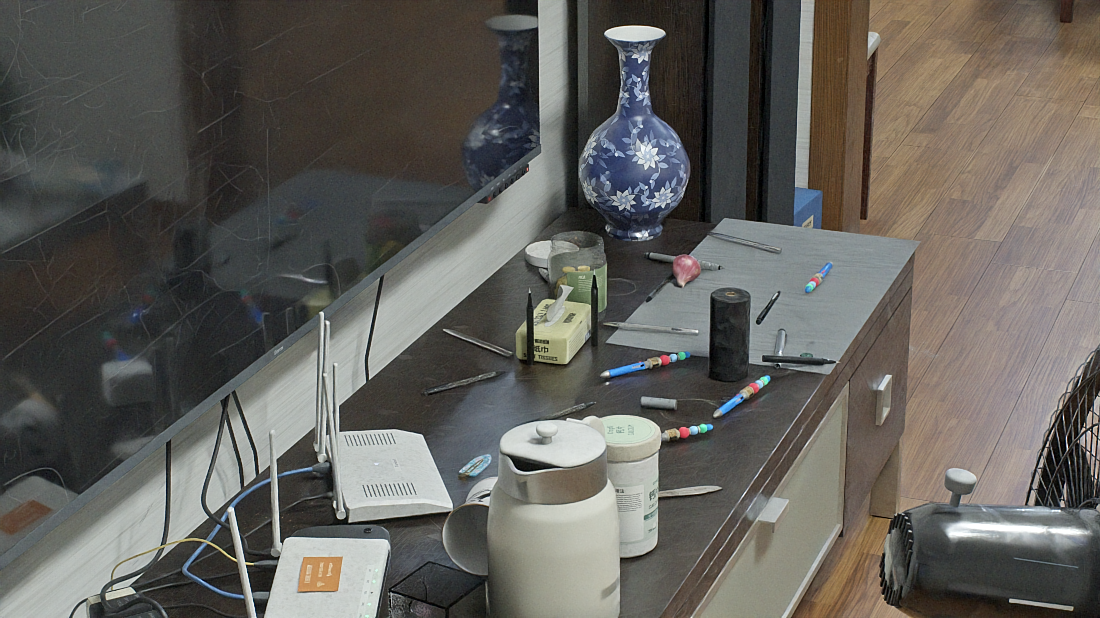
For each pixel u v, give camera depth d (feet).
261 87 8.543
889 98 20.134
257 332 8.773
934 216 17.096
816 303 10.952
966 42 21.951
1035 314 15.180
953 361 14.428
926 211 17.207
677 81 12.124
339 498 8.708
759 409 9.781
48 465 7.478
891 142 18.887
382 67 9.540
